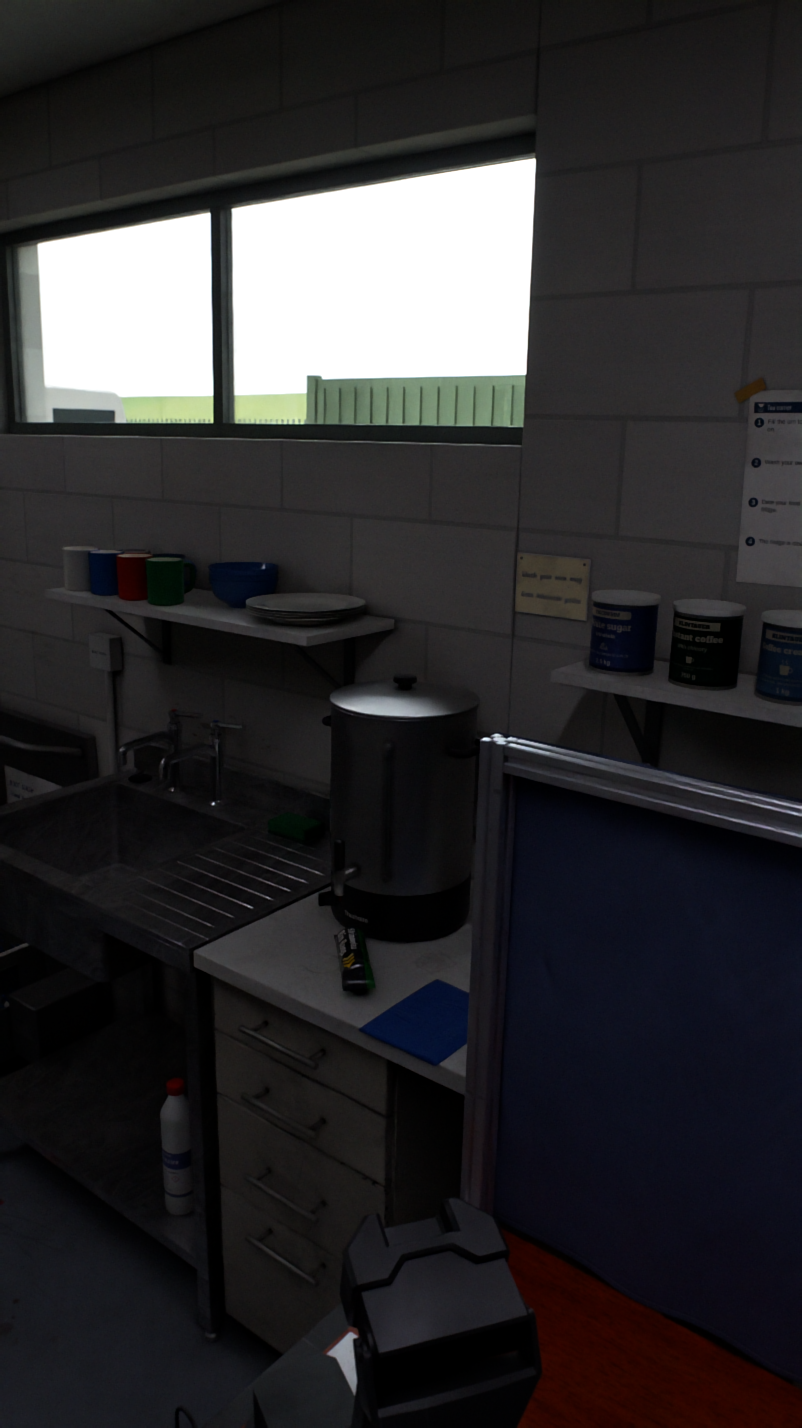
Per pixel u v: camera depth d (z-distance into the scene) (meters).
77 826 2.543
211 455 2.347
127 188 2.356
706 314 1.605
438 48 1.801
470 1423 0.553
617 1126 1.089
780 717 1.450
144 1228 2.094
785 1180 0.976
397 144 1.916
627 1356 1.038
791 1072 0.954
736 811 0.909
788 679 1.472
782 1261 0.992
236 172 2.147
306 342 2.252
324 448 2.137
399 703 1.739
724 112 1.528
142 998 2.830
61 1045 2.753
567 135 1.687
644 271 1.653
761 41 1.476
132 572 2.242
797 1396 0.991
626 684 1.589
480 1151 1.171
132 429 2.638
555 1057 1.128
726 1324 1.052
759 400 1.579
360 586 2.147
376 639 2.147
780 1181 0.981
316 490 2.172
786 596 1.612
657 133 1.596
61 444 2.687
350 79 1.926
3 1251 2.245
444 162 1.939
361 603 2.068
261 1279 1.886
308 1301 1.810
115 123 2.342
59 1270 2.200
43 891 2.038
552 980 1.110
